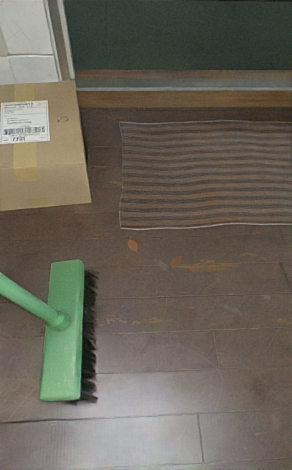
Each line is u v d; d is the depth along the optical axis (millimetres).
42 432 660
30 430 661
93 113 1129
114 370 721
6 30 889
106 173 998
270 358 744
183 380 716
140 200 943
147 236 893
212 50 1188
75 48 1159
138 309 791
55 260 849
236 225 919
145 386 708
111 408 685
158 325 773
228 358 741
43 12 857
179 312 791
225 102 1179
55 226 899
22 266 837
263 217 922
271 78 1256
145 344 751
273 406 696
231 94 1202
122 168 995
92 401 690
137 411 684
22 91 929
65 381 602
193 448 654
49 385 603
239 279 838
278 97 1202
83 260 851
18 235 882
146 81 1201
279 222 914
